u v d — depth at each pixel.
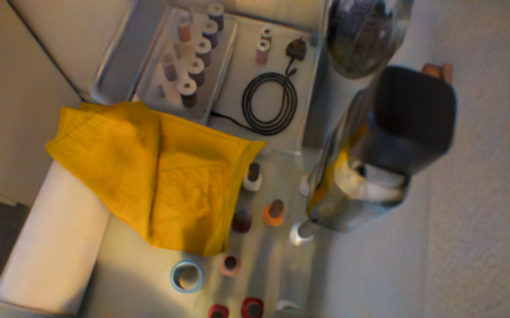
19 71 1.161
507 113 0.168
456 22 0.246
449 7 0.263
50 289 0.458
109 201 0.520
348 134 0.139
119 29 0.755
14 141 1.217
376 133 0.116
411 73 0.123
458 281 0.175
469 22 0.226
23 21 1.158
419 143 0.113
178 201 0.543
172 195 0.547
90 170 0.516
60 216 0.489
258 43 0.798
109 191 0.523
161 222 0.535
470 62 0.214
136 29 1.071
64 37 1.195
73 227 0.490
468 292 0.165
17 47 1.126
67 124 0.552
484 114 0.187
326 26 0.204
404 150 0.117
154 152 0.563
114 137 0.544
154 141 0.574
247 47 0.868
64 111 0.557
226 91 0.818
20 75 1.171
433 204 0.221
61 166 0.519
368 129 0.117
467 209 0.183
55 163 0.525
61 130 0.557
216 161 0.576
